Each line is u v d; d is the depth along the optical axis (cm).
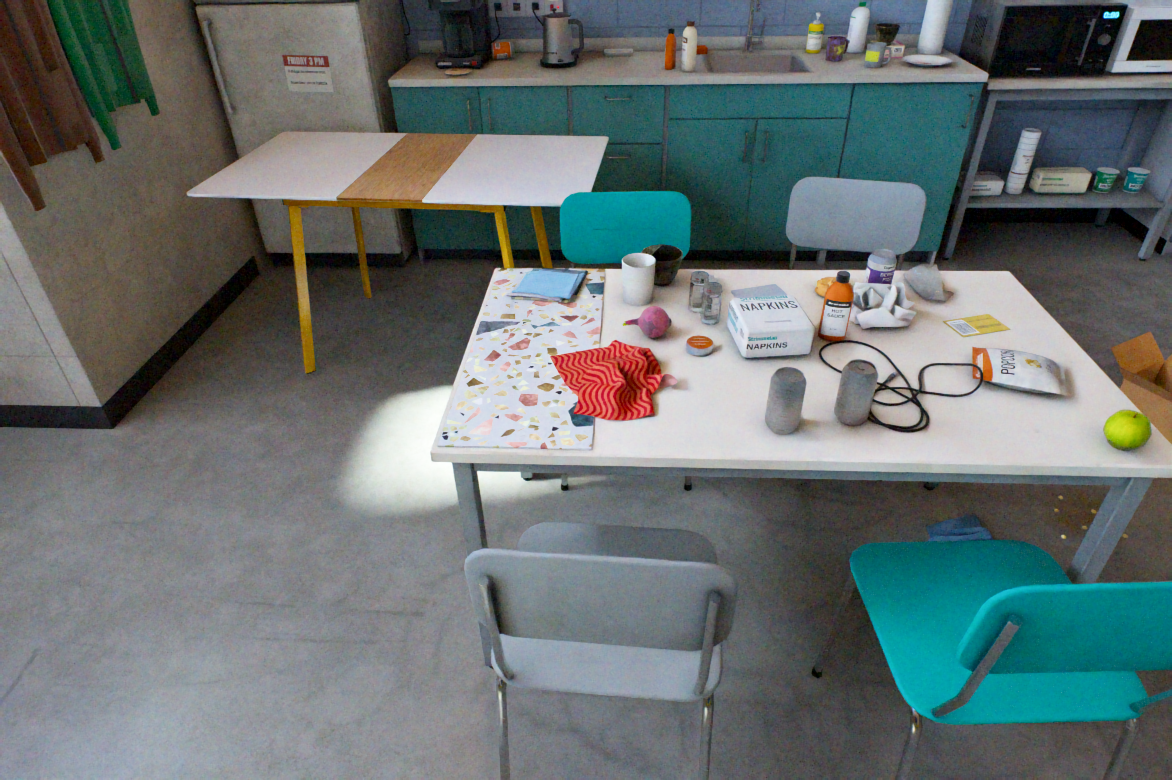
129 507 235.8
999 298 184.9
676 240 231.7
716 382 157.0
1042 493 232.4
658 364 160.3
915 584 147.8
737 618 195.8
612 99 323.8
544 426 145.1
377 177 262.6
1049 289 343.7
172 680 184.1
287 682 183.0
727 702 176.1
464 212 362.0
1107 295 337.8
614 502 233.0
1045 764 162.4
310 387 289.7
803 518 225.6
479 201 241.2
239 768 165.4
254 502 236.5
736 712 174.0
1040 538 216.9
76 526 229.2
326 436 263.9
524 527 224.9
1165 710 172.1
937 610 142.6
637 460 138.5
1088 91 323.2
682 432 143.2
